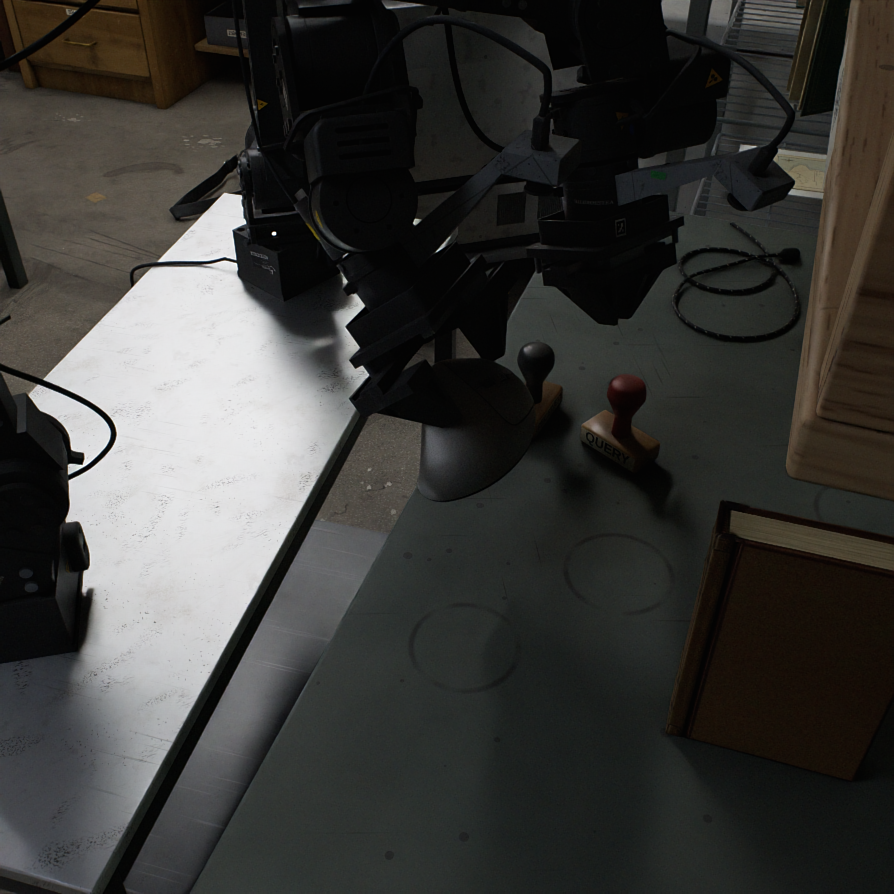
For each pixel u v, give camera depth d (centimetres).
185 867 122.0
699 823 58.4
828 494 80.0
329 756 61.6
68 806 71.6
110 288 284.8
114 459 100.5
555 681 66.0
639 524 77.2
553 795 59.7
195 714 78.6
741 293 103.1
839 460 16.3
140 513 94.6
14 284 283.3
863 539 52.0
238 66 420.0
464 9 62.5
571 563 74.0
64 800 72.0
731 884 55.6
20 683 79.7
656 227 73.6
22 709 77.9
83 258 297.6
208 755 133.8
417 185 255.5
